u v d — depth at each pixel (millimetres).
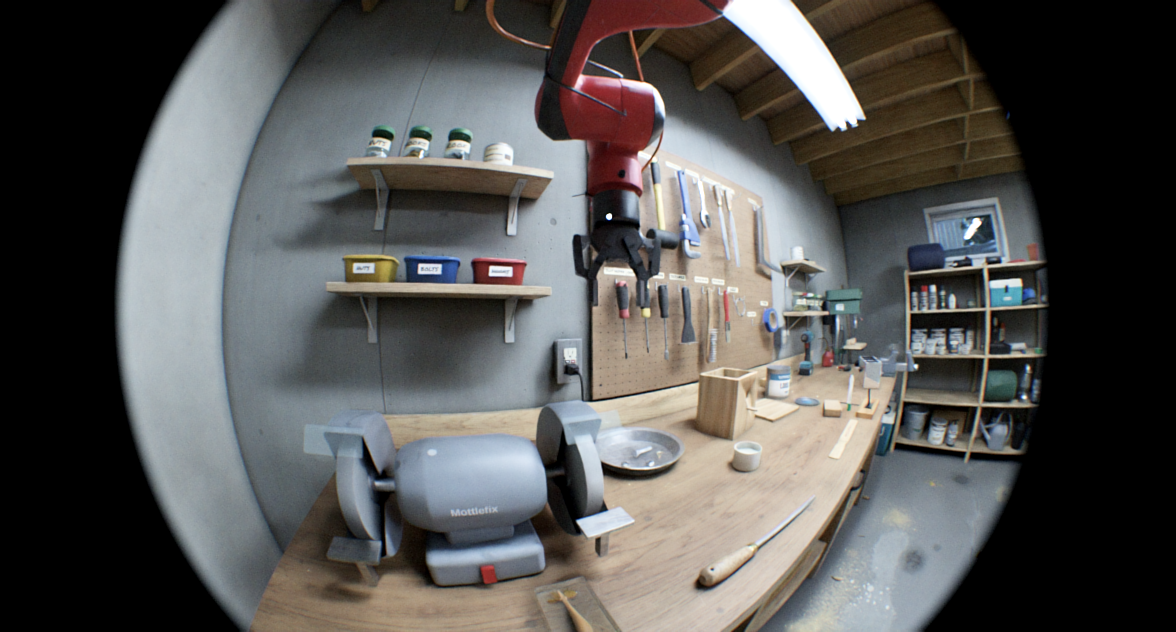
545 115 305
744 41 776
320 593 108
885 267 1687
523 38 743
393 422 561
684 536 319
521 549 255
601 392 796
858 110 635
